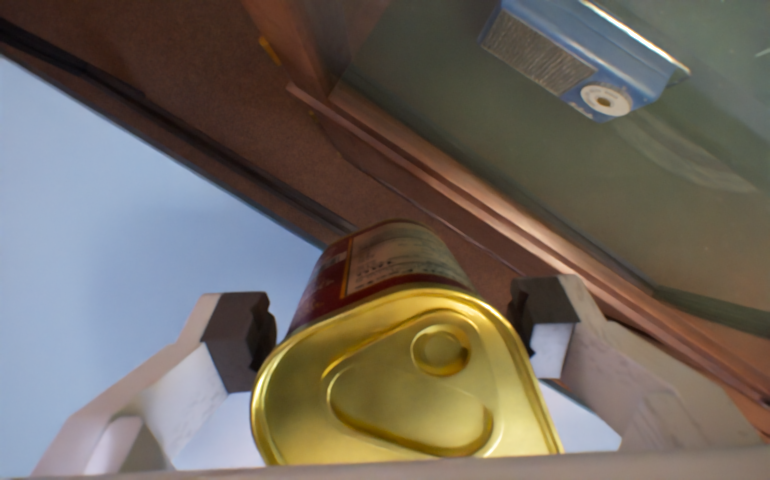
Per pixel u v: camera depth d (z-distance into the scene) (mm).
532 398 88
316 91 378
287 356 83
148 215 251
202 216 252
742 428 63
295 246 254
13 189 249
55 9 1029
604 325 83
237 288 254
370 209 1068
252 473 55
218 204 252
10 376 254
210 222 252
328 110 430
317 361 83
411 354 82
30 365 254
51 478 57
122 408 72
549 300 90
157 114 841
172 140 1049
